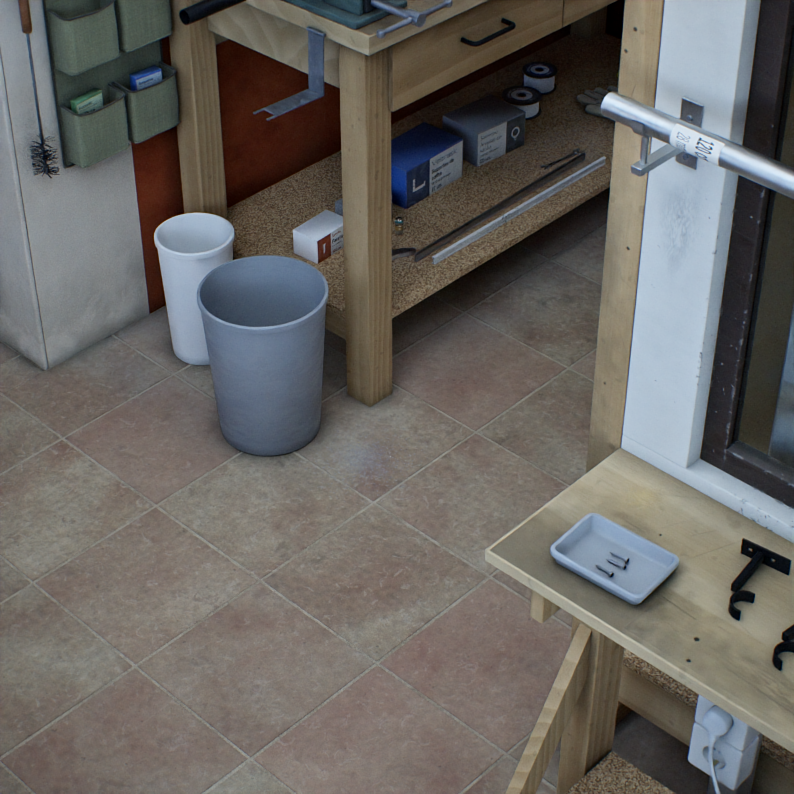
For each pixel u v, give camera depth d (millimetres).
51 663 2978
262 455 3430
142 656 2992
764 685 1806
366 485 3360
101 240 3630
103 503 3322
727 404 2003
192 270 3516
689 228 1883
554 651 2994
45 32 3273
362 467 3404
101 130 3405
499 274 3957
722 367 1982
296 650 3002
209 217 3616
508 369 3662
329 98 3980
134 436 3489
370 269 3351
